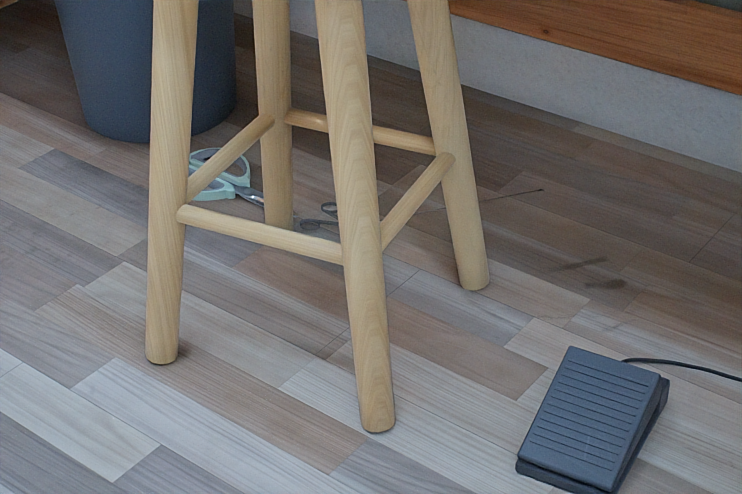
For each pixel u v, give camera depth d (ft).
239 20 6.142
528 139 5.060
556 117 5.209
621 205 4.623
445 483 3.454
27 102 5.468
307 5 5.872
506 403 3.724
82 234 4.567
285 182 4.306
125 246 4.492
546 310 4.101
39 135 5.211
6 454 3.604
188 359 3.943
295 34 5.984
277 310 4.144
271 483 3.474
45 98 5.495
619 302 4.125
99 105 5.072
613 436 3.413
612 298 4.145
